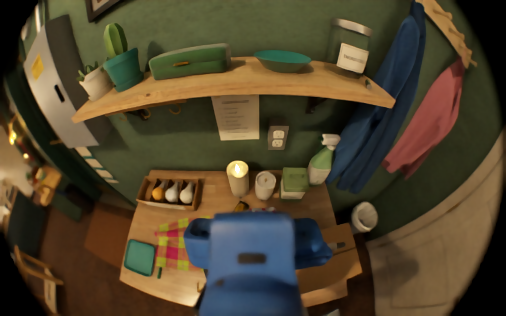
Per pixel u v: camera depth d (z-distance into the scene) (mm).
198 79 220
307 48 296
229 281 85
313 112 437
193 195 555
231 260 92
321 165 496
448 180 328
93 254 890
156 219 515
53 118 258
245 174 487
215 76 224
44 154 618
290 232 96
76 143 379
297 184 484
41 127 501
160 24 237
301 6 218
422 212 508
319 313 699
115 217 1267
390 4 138
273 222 99
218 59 213
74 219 1033
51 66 124
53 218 959
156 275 364
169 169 688
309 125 483
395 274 561
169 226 500
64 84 194
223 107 434
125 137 516
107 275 786
